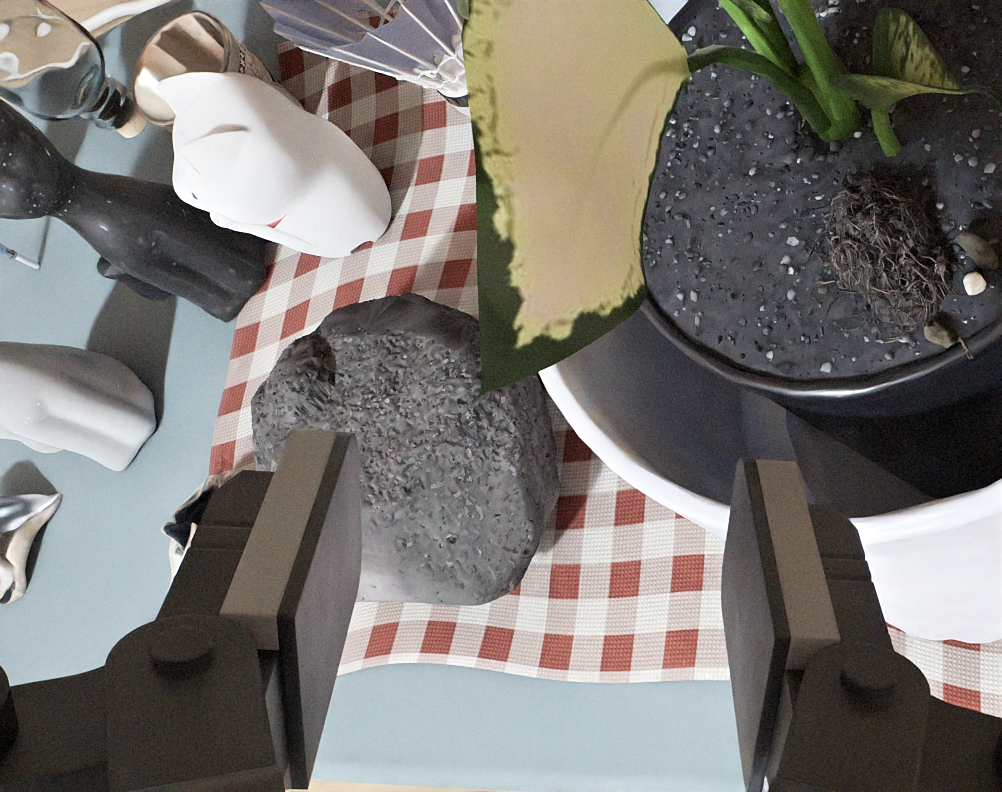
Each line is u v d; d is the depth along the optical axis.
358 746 0.420
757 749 0.134
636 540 0.399
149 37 0.540
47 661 0.480
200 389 0.483
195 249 0.452
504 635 0.408
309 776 0.131
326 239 0.446
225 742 0.103
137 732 0.102
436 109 0.470
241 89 0.410
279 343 0.472
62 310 0.521
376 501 0.357
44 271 0.531
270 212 0.424
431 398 0.363
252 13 0.520
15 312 0.532
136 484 0.484
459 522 0.366
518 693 0.403
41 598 0.488
